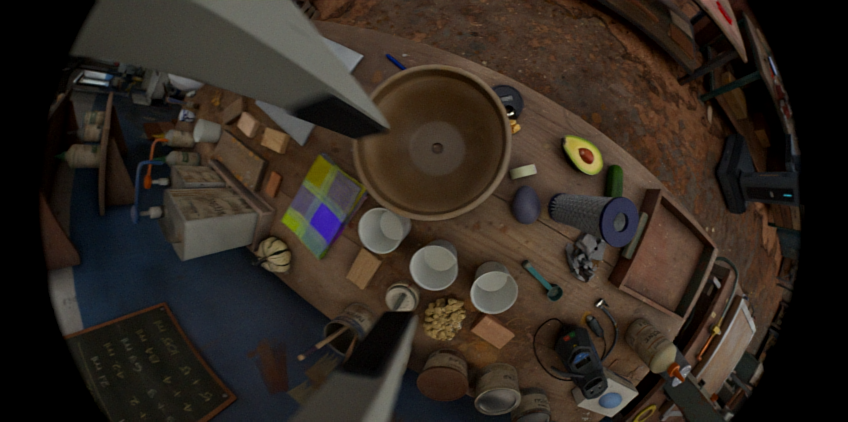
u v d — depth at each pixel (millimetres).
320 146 595
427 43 1352
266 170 643
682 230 387
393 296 528
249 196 616
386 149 502
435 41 1340
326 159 566
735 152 644
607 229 244
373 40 550
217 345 348
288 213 607
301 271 632
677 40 697
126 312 193
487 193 391
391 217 561
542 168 486
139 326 202
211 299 445
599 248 462
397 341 57
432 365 488
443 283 470
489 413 438
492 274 519
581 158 430
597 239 463
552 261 490
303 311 638
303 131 593
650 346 321
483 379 486
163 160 563
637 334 390
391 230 563
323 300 622
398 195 468
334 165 564
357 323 508
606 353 457
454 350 547
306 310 650
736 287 287
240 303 508
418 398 521
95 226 213
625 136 1119
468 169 490
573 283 480
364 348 54
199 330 342
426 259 549
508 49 1249
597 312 466
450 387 463
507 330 496
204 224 411
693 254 373
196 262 505
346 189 566
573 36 1138
